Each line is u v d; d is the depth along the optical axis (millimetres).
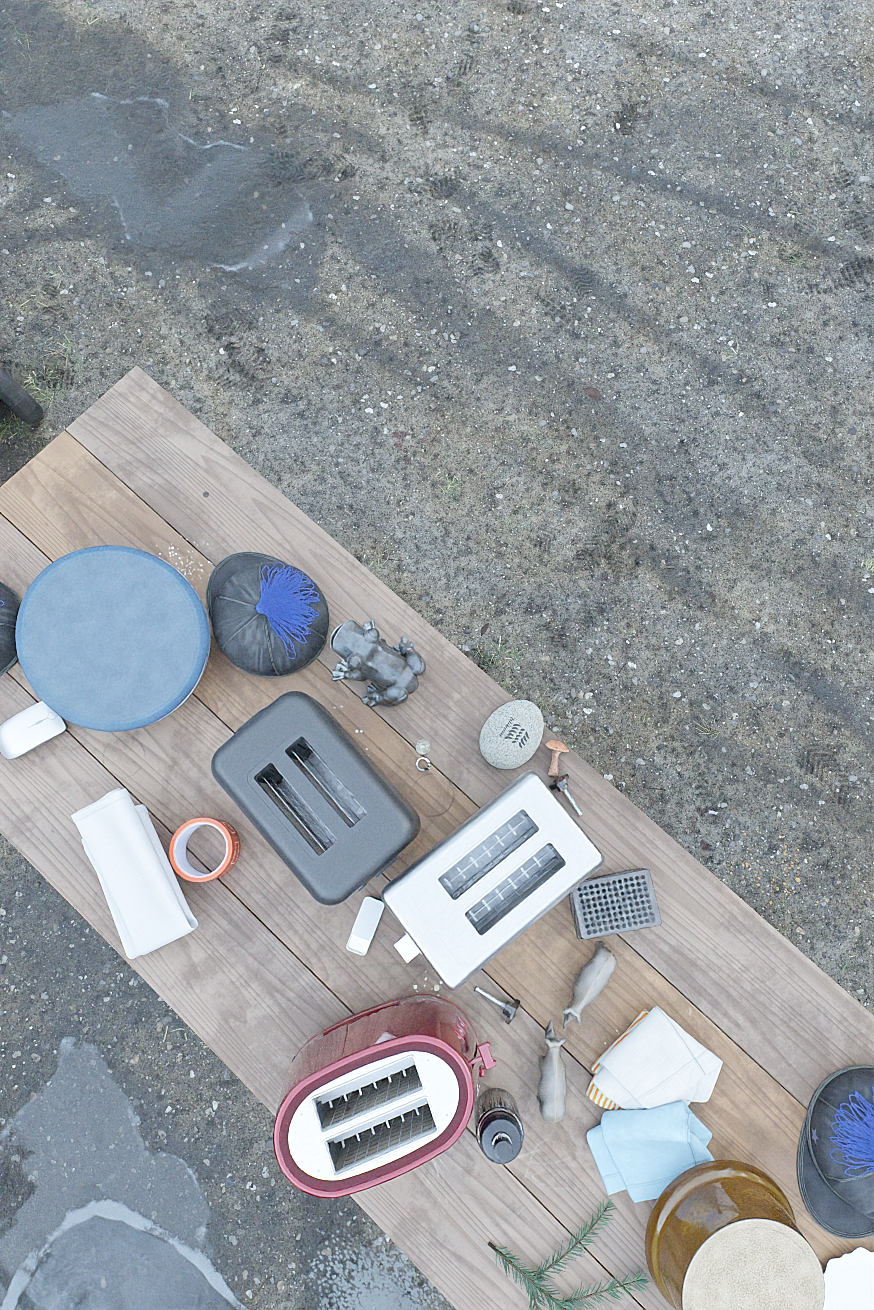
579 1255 1099
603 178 2378
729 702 2049
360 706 1272
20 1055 1862
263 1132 1831
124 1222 1793
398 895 1024
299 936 1198
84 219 2332
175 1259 1778
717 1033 1175
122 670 1195
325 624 1259
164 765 1250
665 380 2241
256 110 2417
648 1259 1076
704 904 1213
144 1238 1786
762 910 1942
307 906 1207
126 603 1204
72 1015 1880
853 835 1982
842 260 2325
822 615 2100
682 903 1213
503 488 2169
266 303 2282
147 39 2465
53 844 1224
